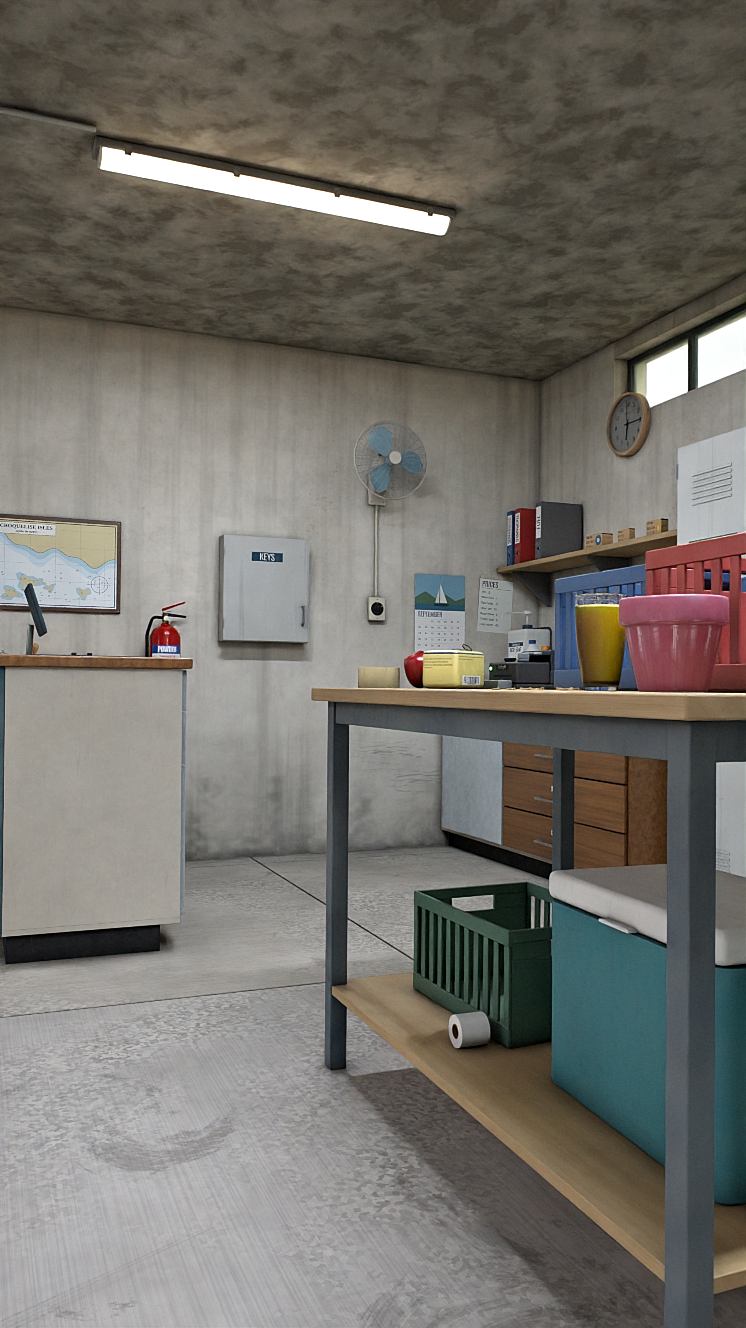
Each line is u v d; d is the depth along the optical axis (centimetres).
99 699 314.8
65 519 468.1
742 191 347.7
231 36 267.0
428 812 538.4
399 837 532.0
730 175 337.0
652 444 471.7
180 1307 138.4
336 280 427.3
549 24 261.0
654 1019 142.7
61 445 469.1
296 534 511.8
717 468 365.6
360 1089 213.7
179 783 324.0
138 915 318.9
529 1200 168.1
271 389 507.3
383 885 432.2
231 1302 139.7
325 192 344.2
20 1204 165.4
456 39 267.4
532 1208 165.6
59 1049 235.4
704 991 113.8
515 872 465.3
